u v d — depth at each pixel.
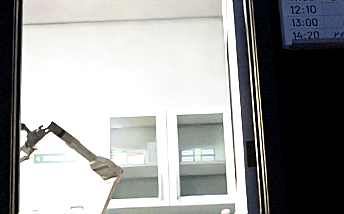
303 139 2.996
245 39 3.263
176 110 5.414
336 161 2.971
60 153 5.649
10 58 3.079
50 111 5.746
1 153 2.963
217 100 5.775
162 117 5.399
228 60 3.965
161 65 5.856
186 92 5.793
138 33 5.933
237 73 3.219
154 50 5.892
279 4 3.151
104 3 5.705
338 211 2.913
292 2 3.159
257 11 3.142
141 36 5.926
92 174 5.606
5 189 2.922
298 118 3.022
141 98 5.778
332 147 2.987
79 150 3.498
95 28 5.944
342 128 3.010
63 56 5.876
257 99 3.058
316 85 3.062
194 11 5.877
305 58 3.096
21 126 3.399
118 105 5.761
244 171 3.096
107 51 5.888
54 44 5.905
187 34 5.931
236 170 3.610
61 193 5.564
